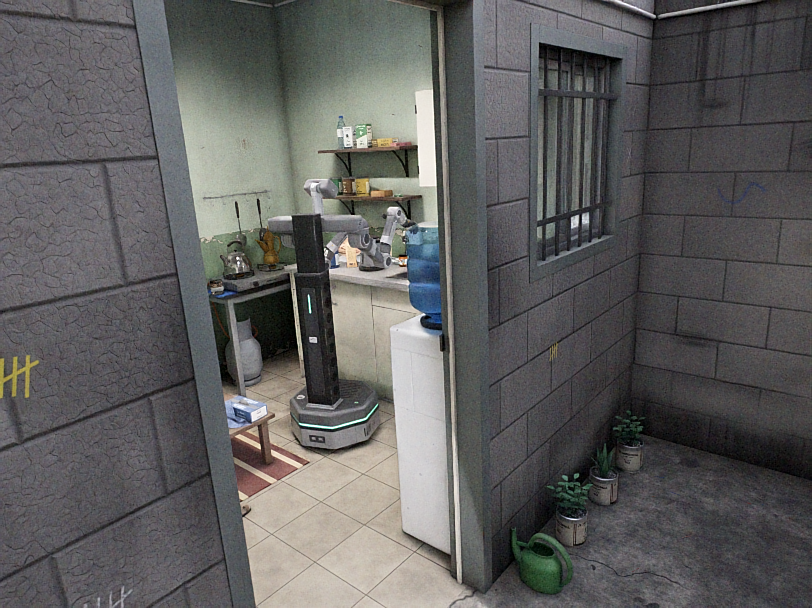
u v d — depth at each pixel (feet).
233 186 14.162
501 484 7.109
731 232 8.919
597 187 8.768
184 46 12.743
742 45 8.248
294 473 10.052
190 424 3.664
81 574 3.259
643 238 9.816
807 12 7.692
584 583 7.225
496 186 6.082
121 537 3.412
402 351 7.395
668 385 10.151
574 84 7.284
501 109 5.953
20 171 2.768
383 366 12.194
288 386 13.772
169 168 3.318
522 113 6.288
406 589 7.292
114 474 3.327
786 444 9.139
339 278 12.234
